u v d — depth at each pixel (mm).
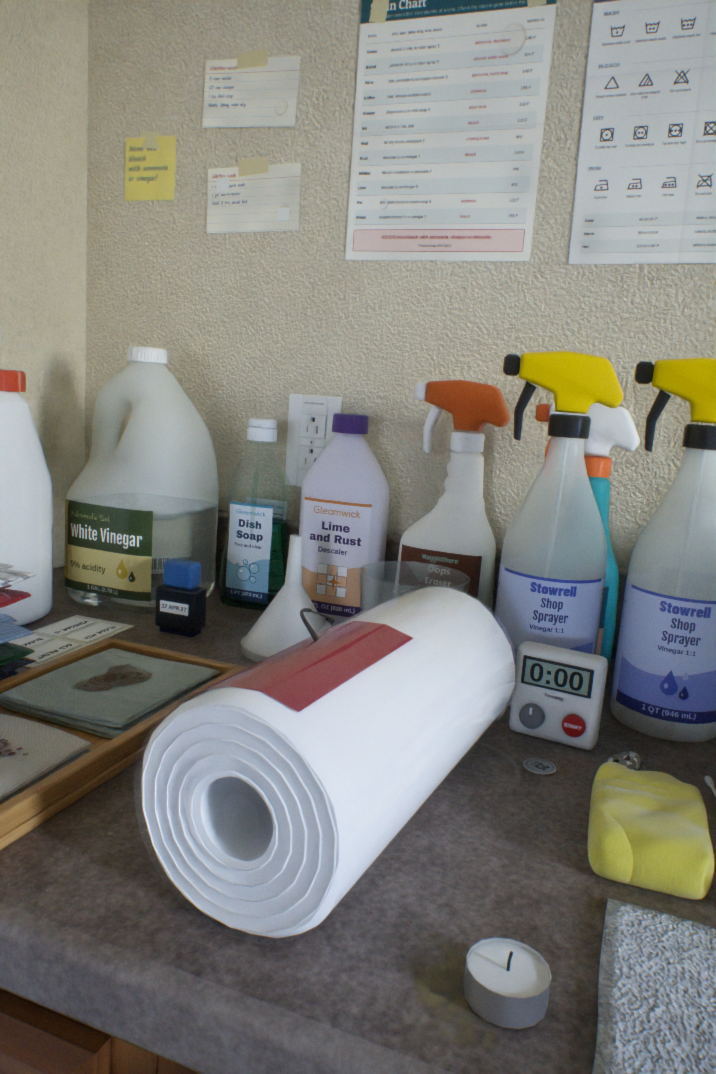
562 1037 338
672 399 822
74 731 574
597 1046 329
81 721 577
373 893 426
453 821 504
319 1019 338
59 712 582
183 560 830
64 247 1020
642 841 445
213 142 969
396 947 386
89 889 412
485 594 829
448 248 882
